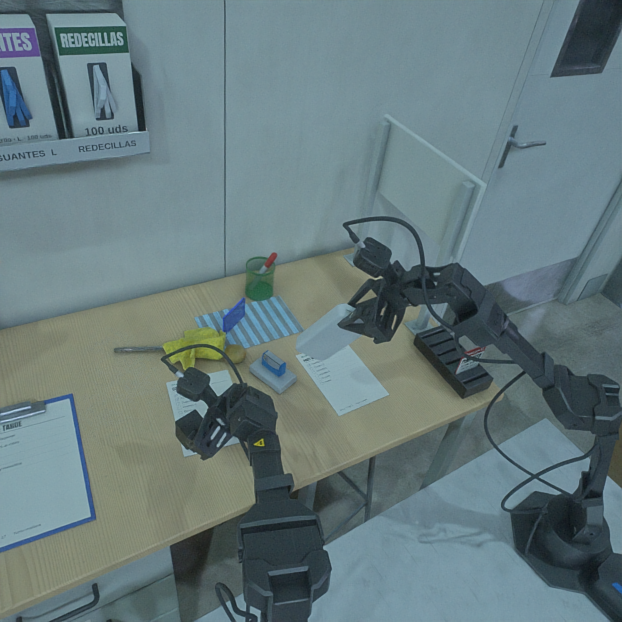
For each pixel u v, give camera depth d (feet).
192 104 3.985
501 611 3.258
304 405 4.122
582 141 6.982
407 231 6.143
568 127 6.649
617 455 5.126
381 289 2.701
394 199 4.883
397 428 4.060
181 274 4.947
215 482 3.560
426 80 4.902
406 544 3.503
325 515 6.121
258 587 1.845
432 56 4.765
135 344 4.392
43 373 4.067
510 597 3.326
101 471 3.526
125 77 3.353
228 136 4.293
